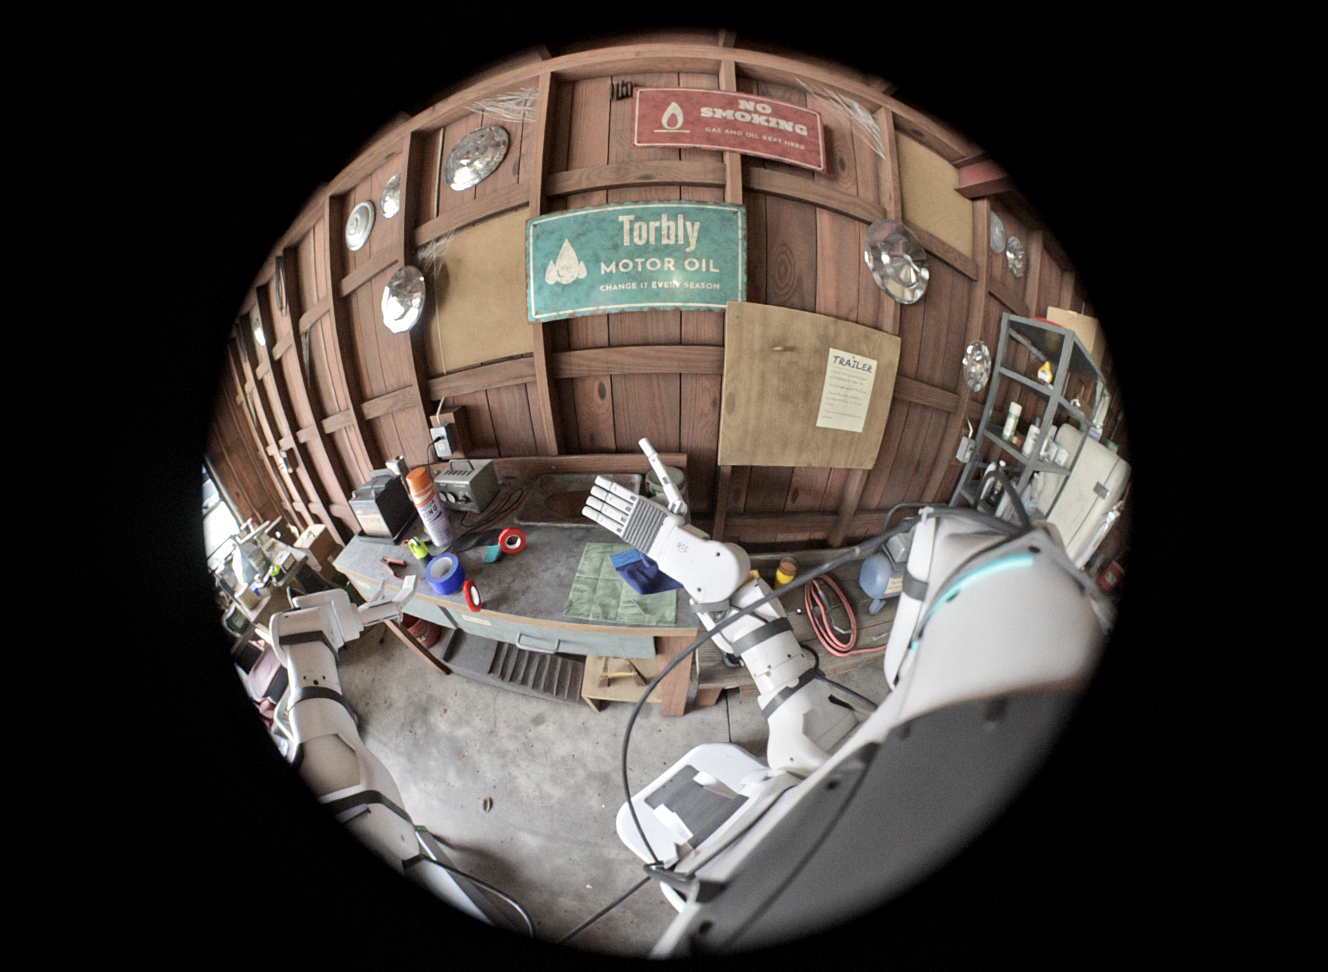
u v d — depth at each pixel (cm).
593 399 101.9
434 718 87.2
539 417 105.2
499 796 64.2
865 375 83.9
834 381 86.3
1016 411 66.7
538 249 63.4
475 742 84.2
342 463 111.1
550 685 114.6
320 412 87.4
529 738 93.7
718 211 58.3
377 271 55.3
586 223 60.0
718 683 88.9
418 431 104.7
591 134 43.5
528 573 69.8
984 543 8.0
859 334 76.2
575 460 102.8
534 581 67.8
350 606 26.4
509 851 42.0
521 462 102.9
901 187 43.4
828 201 53.7
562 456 102.8
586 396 101.2
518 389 98.6
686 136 41.6
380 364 83.4
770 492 123.7
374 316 69.7
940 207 42.5
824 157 40.6
